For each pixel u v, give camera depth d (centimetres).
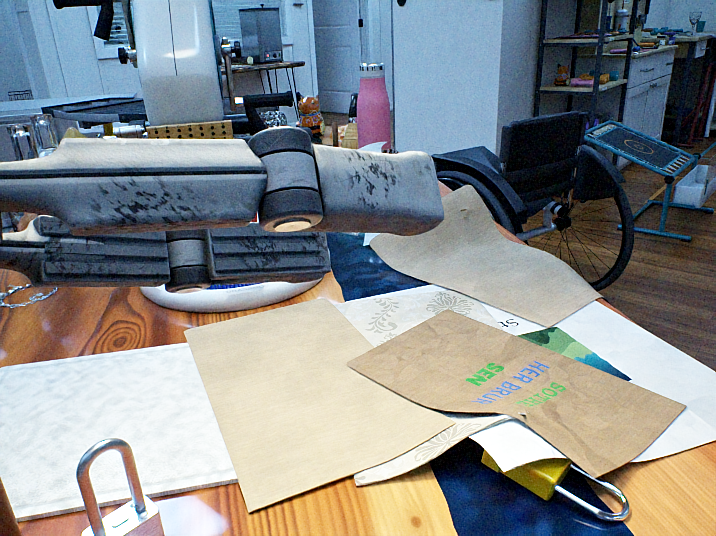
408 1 328.1
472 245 80.5
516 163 185.4
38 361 57.8
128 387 52.1
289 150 10.4
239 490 40.5
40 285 12.4
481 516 37.4
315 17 707.9
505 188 175.9
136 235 13.9
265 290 66.4
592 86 326.7
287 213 10.1
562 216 212.7
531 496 38.8
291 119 608.8
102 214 9.1
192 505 39.4
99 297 71.3
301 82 608.2
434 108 340.1
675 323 209.5
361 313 63.7
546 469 38.2
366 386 50.9
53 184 8.8
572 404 47.0
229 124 121.1
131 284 13.8
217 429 46.1
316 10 703.4
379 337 58.7
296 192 10.1
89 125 254.3
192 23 128.9
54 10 411.3
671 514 36.9
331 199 10.8
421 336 58.3
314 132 164.9
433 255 77.4
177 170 9.6
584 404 47.1
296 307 65.9
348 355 55.8
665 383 49.5
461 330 59.1
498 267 73.8
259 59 522.2
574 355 54.2
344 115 717.3
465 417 44.6
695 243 279.3
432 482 40.4
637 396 47.8
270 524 37.6
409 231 12.6
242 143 10.3
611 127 353.4
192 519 38.3
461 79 322.9
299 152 10.4
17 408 49.9
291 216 10.1
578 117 194.1
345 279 73.0
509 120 328.8
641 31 426.0
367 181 11.4
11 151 313.3
